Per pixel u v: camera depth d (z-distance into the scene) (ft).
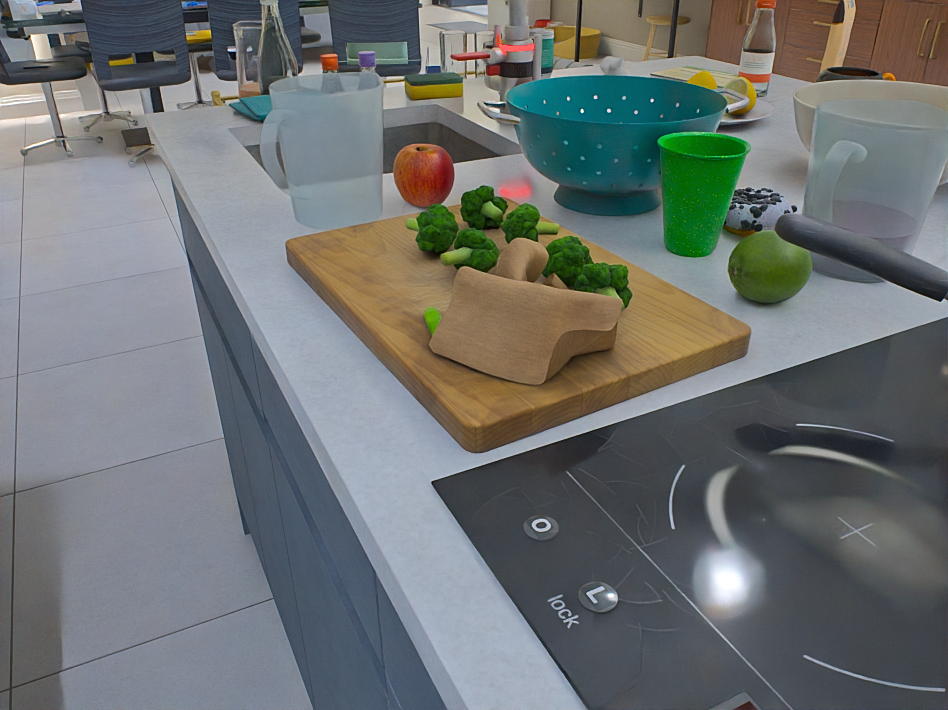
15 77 13.250
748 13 16.017
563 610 1.238
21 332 8.412
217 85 19.665
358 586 2.021
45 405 7.183
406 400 1.785
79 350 8.063
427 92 4.440
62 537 5.683
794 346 1.986
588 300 1.725
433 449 1.625
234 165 3.380
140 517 5.866
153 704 4.490
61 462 6.448
